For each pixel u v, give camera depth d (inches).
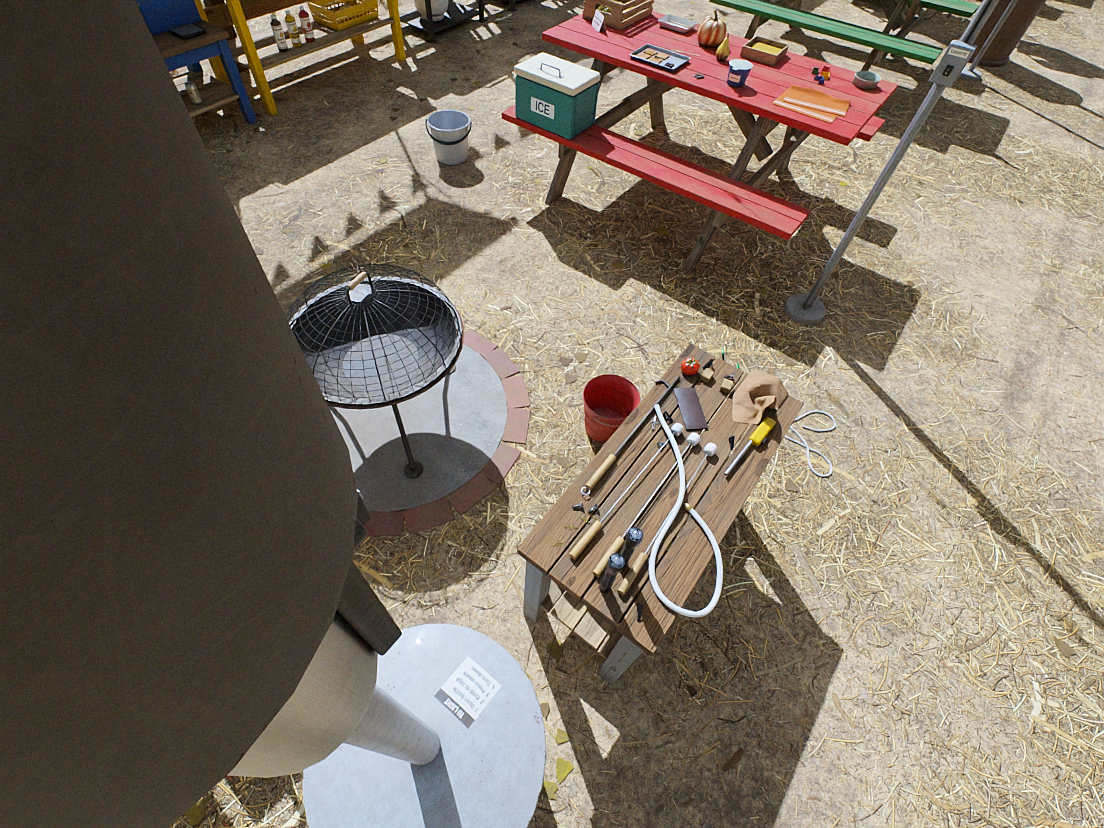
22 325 2.60
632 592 52.00
